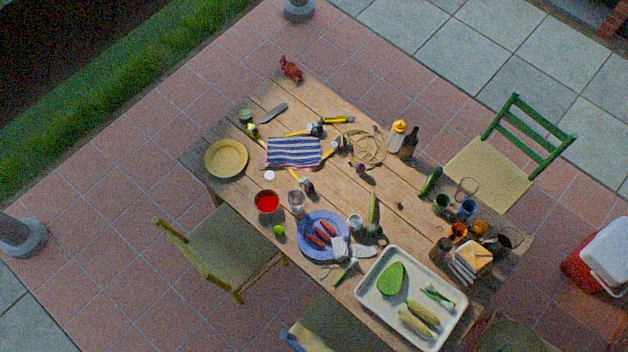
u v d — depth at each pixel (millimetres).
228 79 3506
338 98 2545
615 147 3281
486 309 2821
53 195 3116
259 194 2268
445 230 2238
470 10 3796
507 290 2868
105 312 2805
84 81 3496
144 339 2744
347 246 2155
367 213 2272
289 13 3673
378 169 2370
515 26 3729
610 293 2639
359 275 2148
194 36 3582
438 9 3799
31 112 3383
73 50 527
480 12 3788
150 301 2833
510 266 2167
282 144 2406
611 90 3480
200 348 2725
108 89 3365
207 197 3114
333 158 2395
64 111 3365
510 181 2664
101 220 3045
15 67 492
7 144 3275
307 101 2536
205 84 3487
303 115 2500
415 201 2299
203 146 2421
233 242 2511
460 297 2094
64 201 3099
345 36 3678
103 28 540
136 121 3354
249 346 2730
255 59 3584
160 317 2795
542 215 3070
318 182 2339
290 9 3652
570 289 2871
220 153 2391
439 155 3249
